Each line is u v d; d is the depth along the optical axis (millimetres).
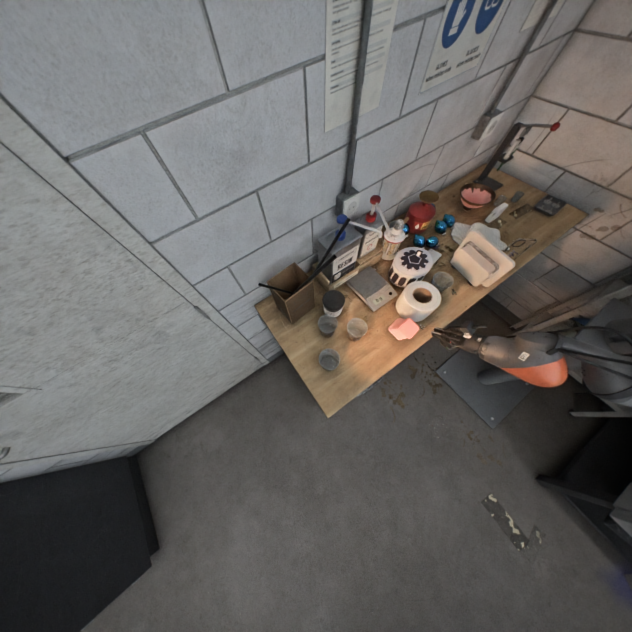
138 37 323
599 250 1161
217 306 893
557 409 1515
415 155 901
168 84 373
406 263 936
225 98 432
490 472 1398
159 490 1509
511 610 1145
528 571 1199
